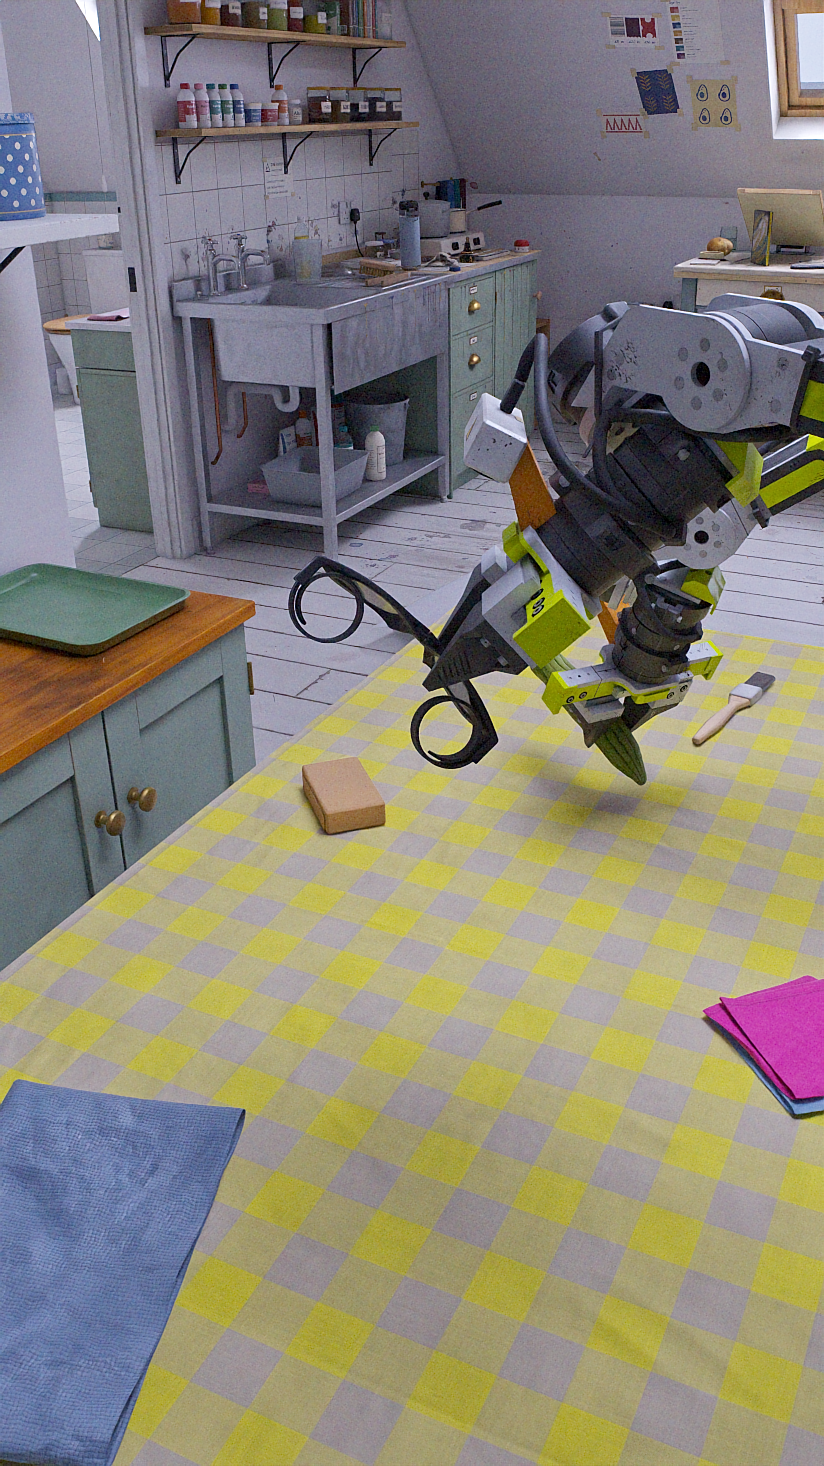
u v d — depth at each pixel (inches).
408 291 173.77
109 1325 26.97
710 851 44.12
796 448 38.71
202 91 155.48
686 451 24.37
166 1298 27.50
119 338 176.86
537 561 25.79
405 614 26.95
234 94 161.65
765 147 207.65
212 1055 35.01
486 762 50.41
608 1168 30.99
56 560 73.72
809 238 207.69
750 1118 32.42
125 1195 30.11
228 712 67.69
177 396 169.20
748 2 184.39
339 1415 25.11
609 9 193.45
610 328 25.83
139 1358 26.04
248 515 173.60
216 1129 31.77
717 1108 32.78
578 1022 36.01
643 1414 25.00
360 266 184.21
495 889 42.24
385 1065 34.53
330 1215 29.81
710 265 199.45
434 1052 34.98
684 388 23.48
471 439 24.79
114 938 40.07
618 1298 27.54
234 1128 31.74
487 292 200.53
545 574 25.72
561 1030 35.71
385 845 44.88
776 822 45.81
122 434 183.82
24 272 66.99
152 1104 32.60
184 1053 35.10
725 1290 27.65
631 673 42.99
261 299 175.64
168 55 155.04
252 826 46.23
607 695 43.76
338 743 52.15
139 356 166.61
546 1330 26.84
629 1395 25.39
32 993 37.59
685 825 45.74
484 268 195.91
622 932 39.90
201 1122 31.99
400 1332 26.86
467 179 232.08
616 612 44.25
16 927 55.48
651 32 194.68
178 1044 35.44
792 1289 27.62
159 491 174.15
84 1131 31.76
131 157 154.45
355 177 200.96
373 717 54.31
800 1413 24.91
